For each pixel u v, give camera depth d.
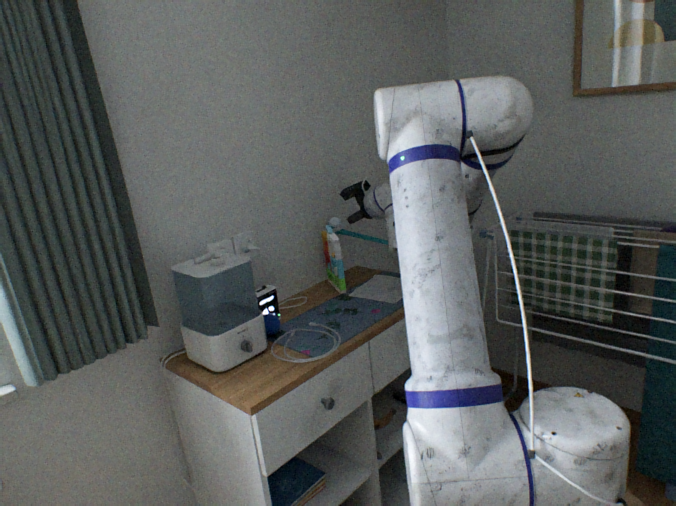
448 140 0.893
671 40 1.653
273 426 1.168
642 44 1.708
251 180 1.522
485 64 2.098
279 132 1.575
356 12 1.752
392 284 1.686
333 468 1.558
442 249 0.841
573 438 0.740
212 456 1.340
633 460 1.914
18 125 0.940
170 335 1.392
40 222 1.005
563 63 1.898
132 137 1.243
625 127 1.822
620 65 1.769
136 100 1.238
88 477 1.276
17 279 0.979
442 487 0.756
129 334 1.164
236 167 1.476
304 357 1.293
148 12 1.231
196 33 1.330
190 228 1.393
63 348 1.059
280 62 1.542
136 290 1.159
